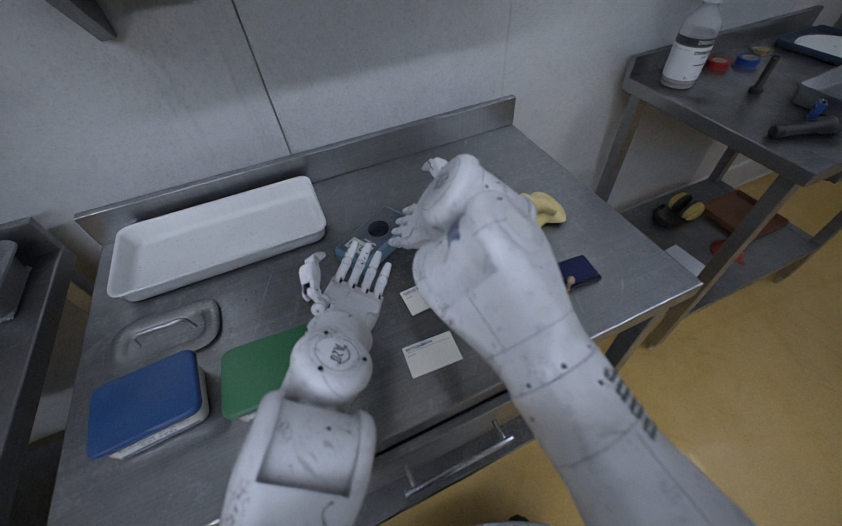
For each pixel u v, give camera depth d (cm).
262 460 26.7
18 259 74.6
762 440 126.3
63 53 62.3
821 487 116.8
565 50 103.8
